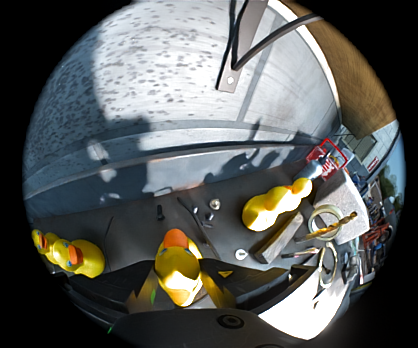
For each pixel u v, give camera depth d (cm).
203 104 11.8
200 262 8.6
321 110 22.2
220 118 14.5
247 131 18.7
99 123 7.3
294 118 20.7
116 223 13.3
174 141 14.3
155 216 16.4
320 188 30.2
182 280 6.1
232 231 18.0
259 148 20.3
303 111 19.7
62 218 7.6
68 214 9.0
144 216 15.8
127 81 6.0
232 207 21.0
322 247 17.3
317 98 17.0
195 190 21.5
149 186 15.5
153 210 16.9
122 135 10.1
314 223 21.1
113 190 12.3
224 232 17.6
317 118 25.2
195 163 16.1
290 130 24.6
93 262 5.9
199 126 14.4
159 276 6.2
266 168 30.6
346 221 8.9
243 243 16.9
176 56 6.2
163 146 14.1
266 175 29.5
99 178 9.6
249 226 16.1
